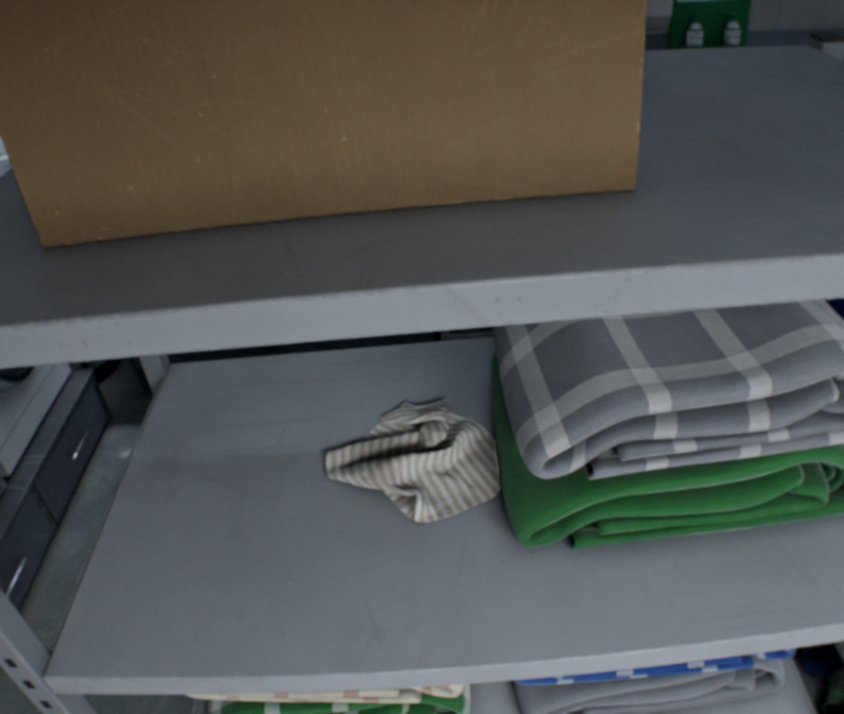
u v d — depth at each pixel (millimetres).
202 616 647
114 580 688
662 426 584
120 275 410
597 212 419
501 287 366
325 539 714
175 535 734
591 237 393
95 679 597
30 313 383
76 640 631
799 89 607
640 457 589
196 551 714
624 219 409
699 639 578
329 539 714
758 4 2639
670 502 644
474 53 389
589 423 572
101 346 383
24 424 2369
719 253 367
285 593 663
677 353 618
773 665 842
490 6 374
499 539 694
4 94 393
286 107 405
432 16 377
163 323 375
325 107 406
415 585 658
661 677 840
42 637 2029
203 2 369
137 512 765
